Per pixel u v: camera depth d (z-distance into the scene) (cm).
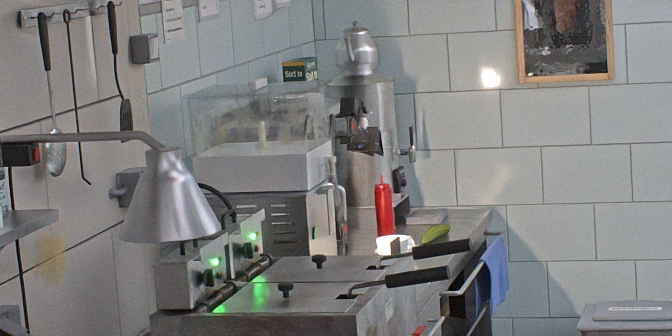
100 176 364.8
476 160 539.2
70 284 347.1
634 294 533.0
